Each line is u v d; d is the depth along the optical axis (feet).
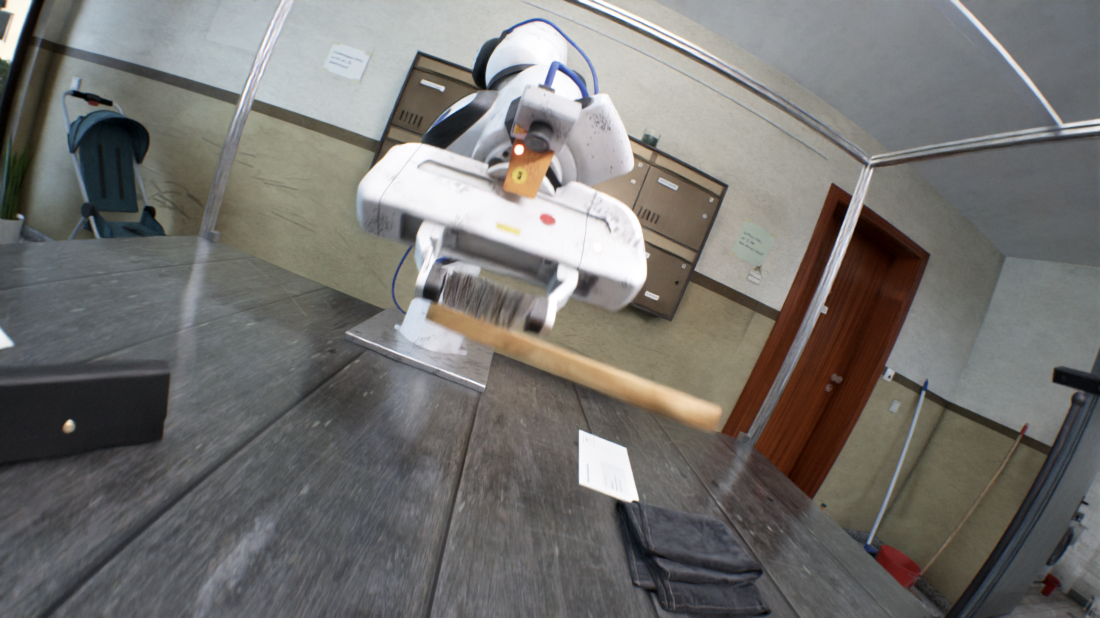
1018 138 1.981
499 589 1.217
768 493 2.913
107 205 4.746
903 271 7.236
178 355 1.608
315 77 5.626
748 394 7.108
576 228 0.918
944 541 6.043
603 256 0.891
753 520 2.364
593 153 1.003
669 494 2.349
